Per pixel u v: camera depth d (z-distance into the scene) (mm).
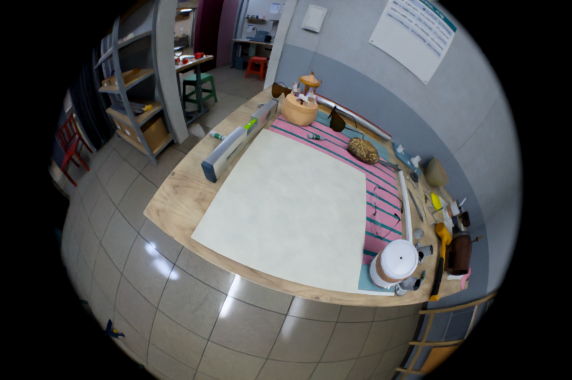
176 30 3418
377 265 190
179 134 1179
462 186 508
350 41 335
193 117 1435
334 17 270
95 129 633
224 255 200
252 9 1604
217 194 251
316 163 352
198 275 766
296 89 372
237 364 432
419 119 445
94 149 752
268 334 652
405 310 846
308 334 693
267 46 2102
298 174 320
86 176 601
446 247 341
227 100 1834
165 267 705
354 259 248
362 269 240
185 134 1269
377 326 751
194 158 278
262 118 344
